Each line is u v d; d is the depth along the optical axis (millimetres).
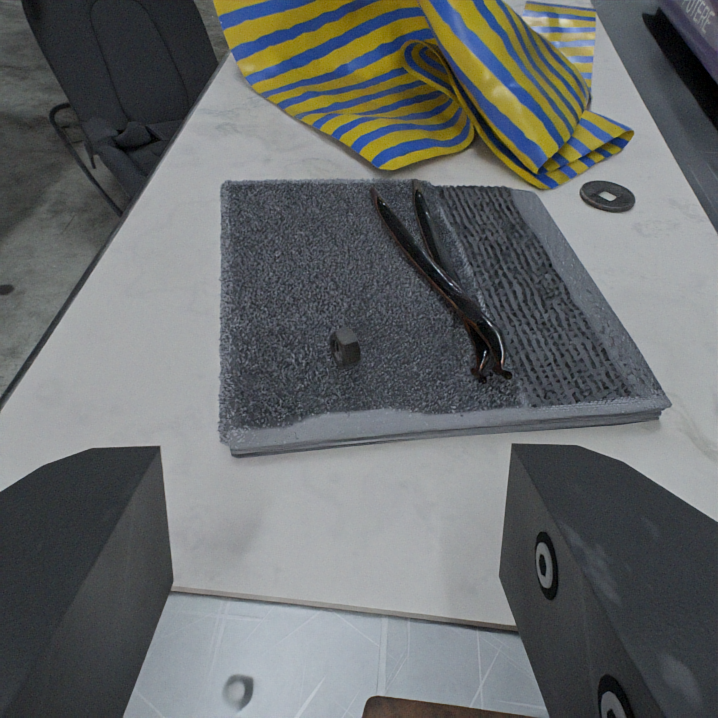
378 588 168
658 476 202
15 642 60
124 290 246
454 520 185
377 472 195
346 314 228
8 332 1475
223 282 235
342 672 156
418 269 241
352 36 401
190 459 193
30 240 1728
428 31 411
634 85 446
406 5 395
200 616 163
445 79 364
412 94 395
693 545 75
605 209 316
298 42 392
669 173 350
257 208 268
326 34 394
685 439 214
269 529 178
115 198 1908
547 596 80
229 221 262
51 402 205
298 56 398
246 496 185
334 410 197
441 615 165
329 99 378
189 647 158
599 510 80
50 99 2325
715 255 296
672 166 357
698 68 474
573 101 358
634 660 59
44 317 1519
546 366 221
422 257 243
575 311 243
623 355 228
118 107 1738
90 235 1766
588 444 209
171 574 102
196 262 263
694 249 298
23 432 196
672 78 459
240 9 373
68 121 2222
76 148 2097
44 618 62
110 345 225
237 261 241
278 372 204
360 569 172
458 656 161
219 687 152
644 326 255
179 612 163
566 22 470
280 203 273
